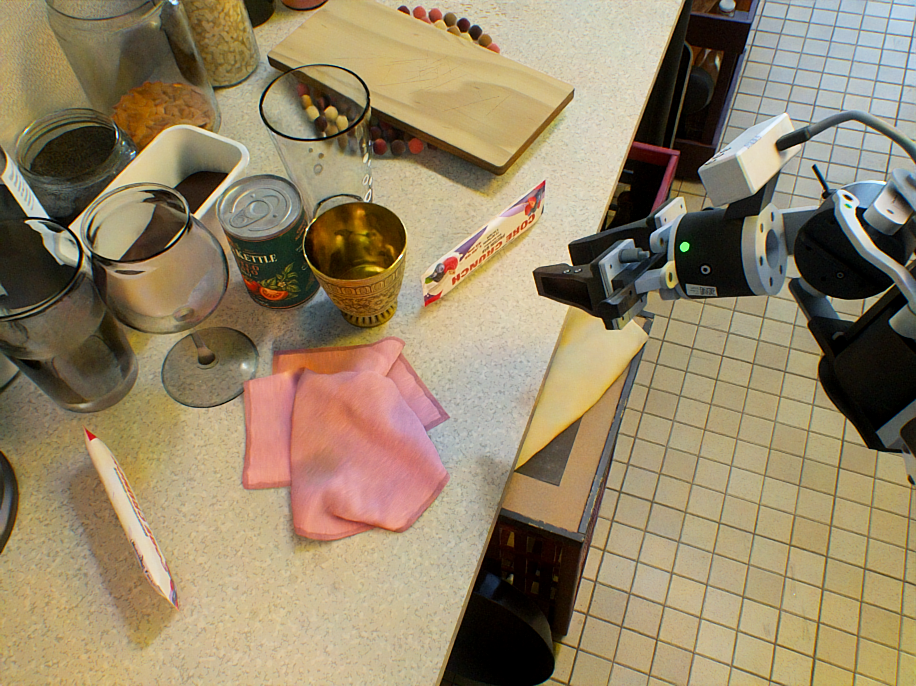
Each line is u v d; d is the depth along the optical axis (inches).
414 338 30.26
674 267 22.42
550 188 33.74
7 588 26.19
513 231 31.61
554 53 37.88
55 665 24.94
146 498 27.47
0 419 29.25
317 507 26.29
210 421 28.84
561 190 33.66
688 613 54.61
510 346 29.90
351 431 27.81
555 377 43.46
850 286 20.74
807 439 60.58
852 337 20.29
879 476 58.93
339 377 27.99
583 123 35.55
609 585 55.66
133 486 27.72
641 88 36.46
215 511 27.12
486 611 50.06
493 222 30.73
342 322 30.75
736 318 66.10
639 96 36.22
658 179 57.54
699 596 55.09
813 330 20.80
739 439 60.77
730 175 20.05
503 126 33.97
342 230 29.82
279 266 29.09
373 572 25.85
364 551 26.21
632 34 38.28
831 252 20.58
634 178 58.35
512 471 27.84
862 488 58.52
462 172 34.40
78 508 27.41
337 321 30.79
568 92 34.82
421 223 33.08
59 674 24.81
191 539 26.68
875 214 19.10
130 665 24.82
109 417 29.10
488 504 26.83
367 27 37.47
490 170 33.28
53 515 27.33
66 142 33.28
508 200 33.51
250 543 26.51
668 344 65.11
